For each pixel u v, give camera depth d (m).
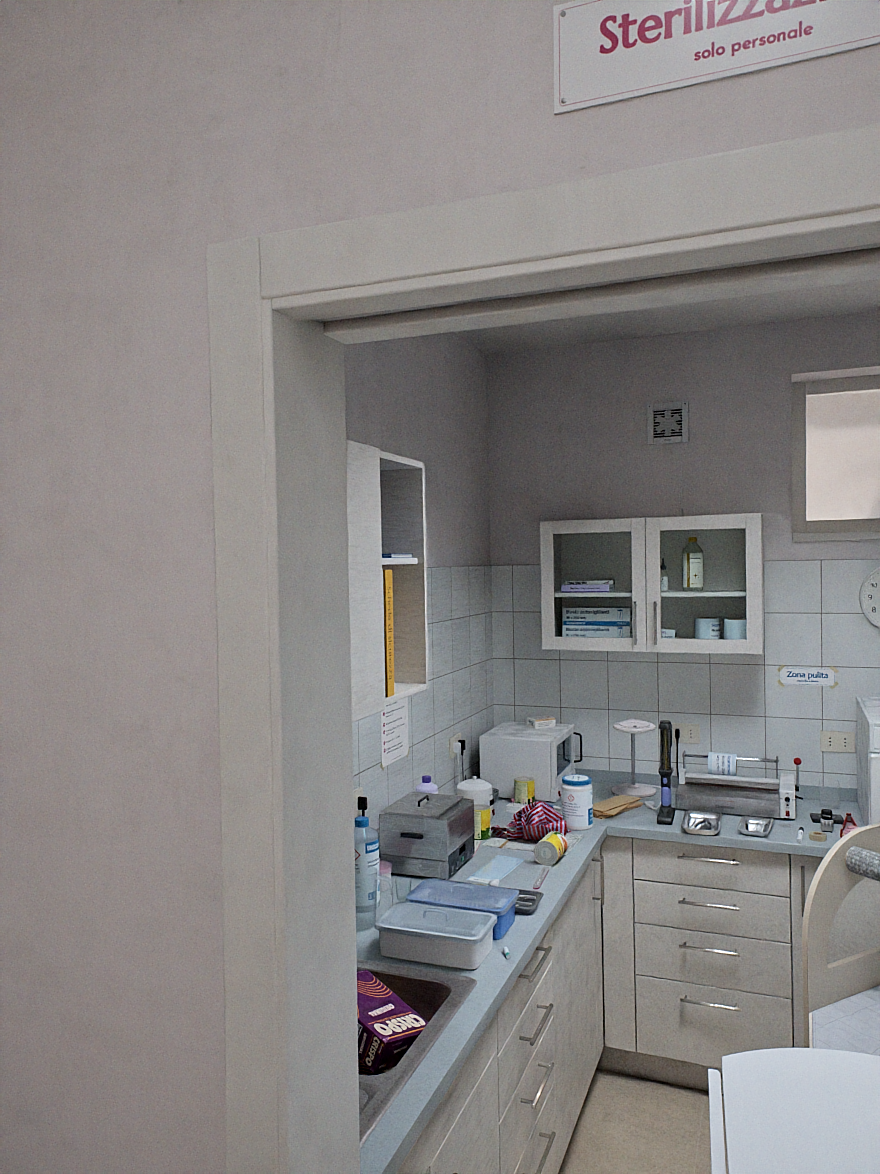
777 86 0.798
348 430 2.572
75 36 1.074
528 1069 2.216
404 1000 1.974
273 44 0.979
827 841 2.861
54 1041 1.137
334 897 1.110
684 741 3.522
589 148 0.859
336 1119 1.113
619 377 3.583
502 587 3.782
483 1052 1.894
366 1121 1.470
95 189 1.072
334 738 1.112
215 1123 1.052
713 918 2.966
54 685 1.121
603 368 3.605
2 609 1.147
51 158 1.094
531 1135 2.236
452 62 0.906
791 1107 1.742
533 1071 2.259
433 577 3.170
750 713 3.438
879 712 2.916
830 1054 1.922
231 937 1.022
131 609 1.074
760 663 3.419
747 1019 2.938
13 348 1.126
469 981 1.941
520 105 0.882
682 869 2.996
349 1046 1.146
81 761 1.109
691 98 0.824
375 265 0.931
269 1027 1.007
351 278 0.941
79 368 1.090
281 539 0.998
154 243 1.044
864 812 2.961
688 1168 2.680
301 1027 1.034
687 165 0.815
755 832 2.910
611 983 3.096
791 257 0.883
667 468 3.526
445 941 2.012
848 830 2.817
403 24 0.924
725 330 3.433
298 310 0.987
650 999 3.050
